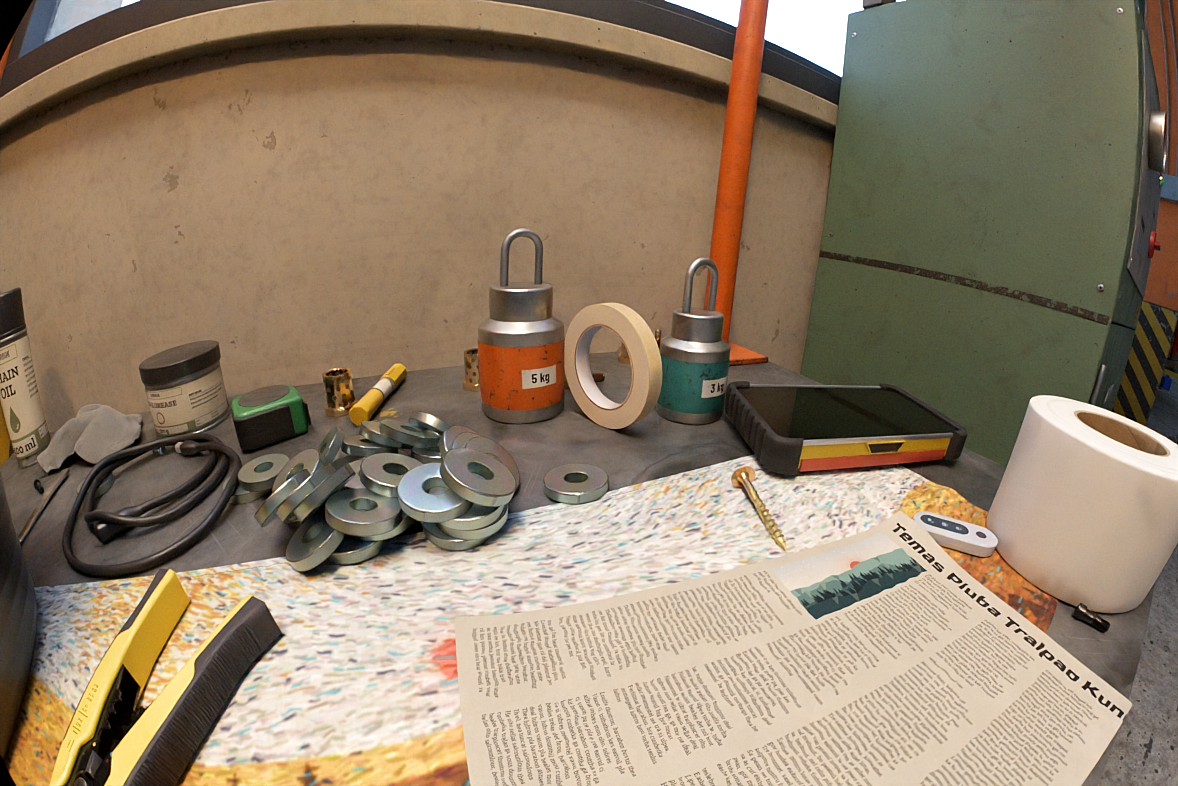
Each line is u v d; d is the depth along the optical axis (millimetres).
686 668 187
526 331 378
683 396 440
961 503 354
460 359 577
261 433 274
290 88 300
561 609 209
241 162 297
